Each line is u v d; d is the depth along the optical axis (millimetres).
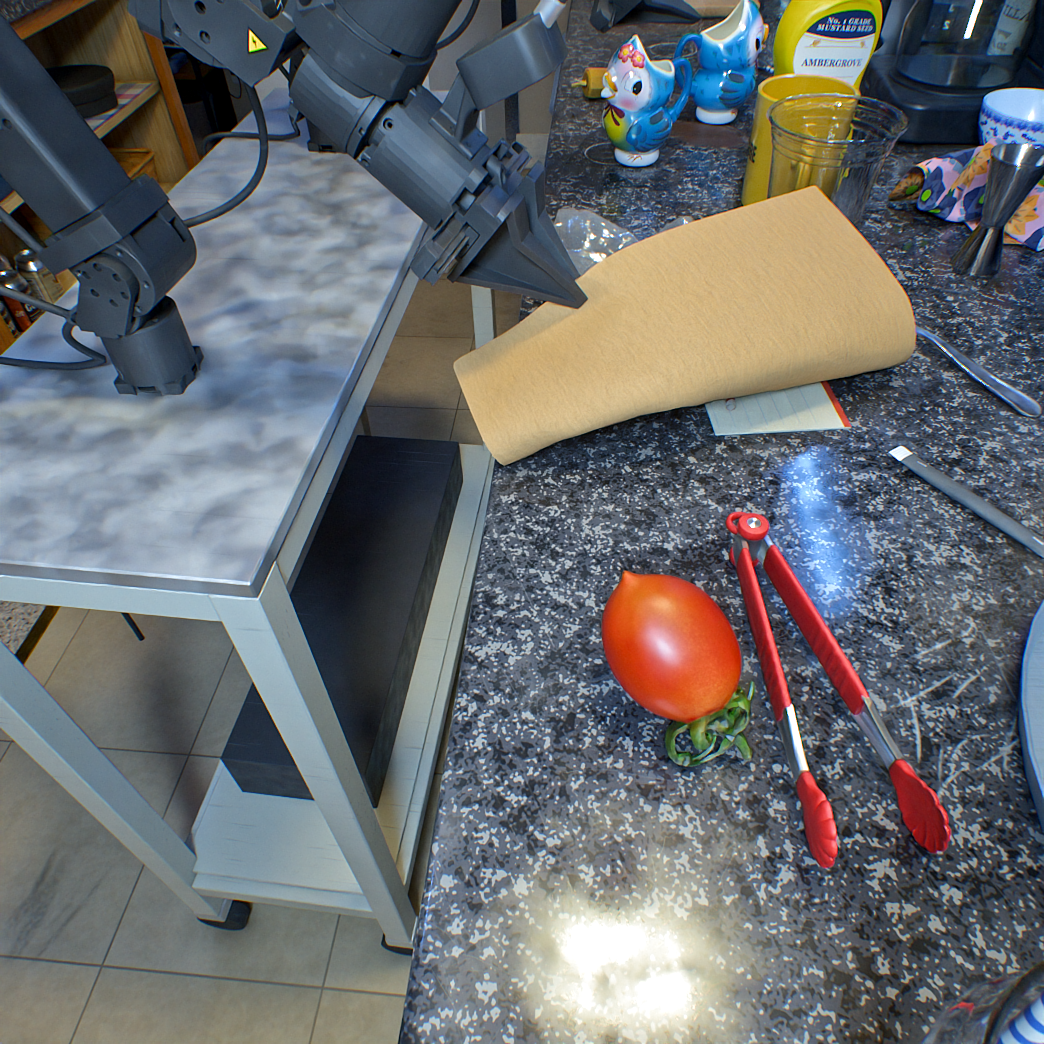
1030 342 555
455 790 335
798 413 505
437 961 289
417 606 1180
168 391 609
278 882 978
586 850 316
